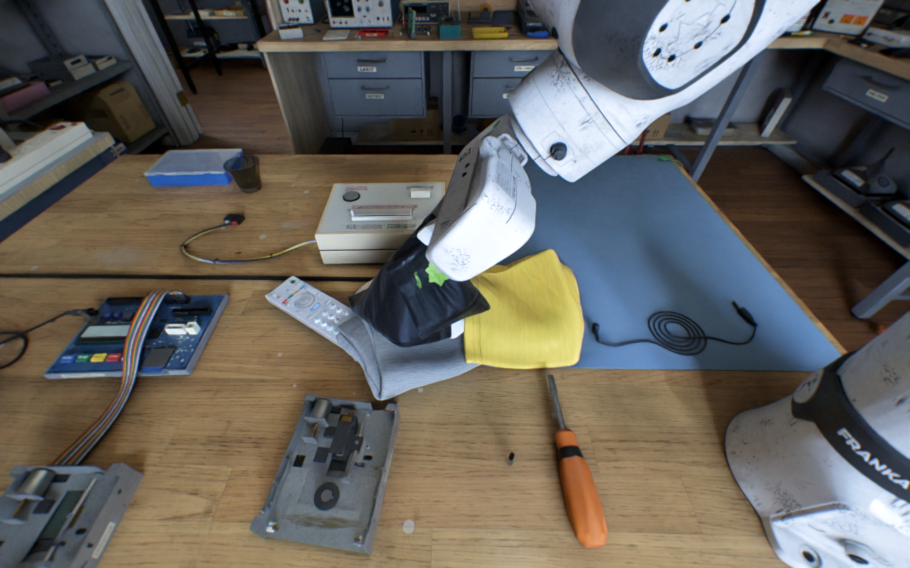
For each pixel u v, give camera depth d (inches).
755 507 13.79
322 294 20.65
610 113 9.45
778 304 20.88
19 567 12.49
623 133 9.89
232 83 142.25
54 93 72.29
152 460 15.34
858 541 11.63
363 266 23.64
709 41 6.83
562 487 14.15
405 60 65.52
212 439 15.93
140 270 23.61
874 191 66.76
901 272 51.53
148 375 17.99
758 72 88.19
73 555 12.71
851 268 65.69
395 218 22.75
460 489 14.43
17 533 13.18
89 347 18.77
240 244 25.37
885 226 62.58
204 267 23.75
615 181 30.56
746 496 14.10
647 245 24.69
